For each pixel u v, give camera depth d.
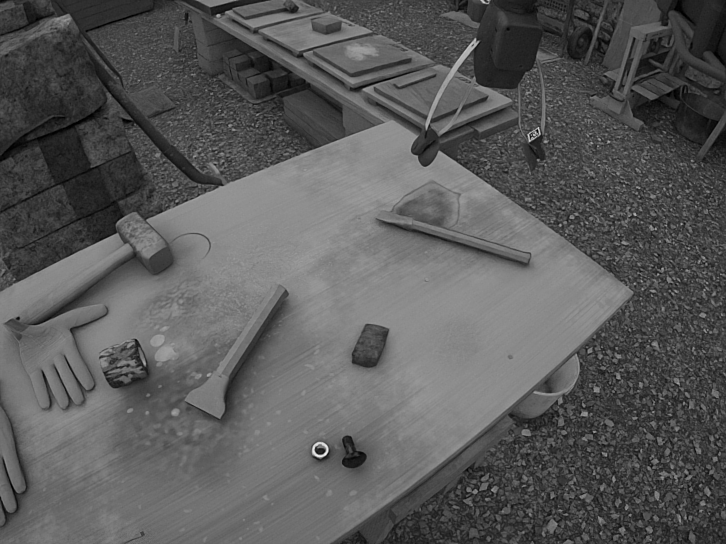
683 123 2.469
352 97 1.700
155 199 1.272
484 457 1.251
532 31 0.416
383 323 0.645
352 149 0.928
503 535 1.097
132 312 0.648
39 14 2.111
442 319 0.651
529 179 2.117
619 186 2.112
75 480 0.476
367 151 0.924
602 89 2.837
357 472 0.505
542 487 1.184
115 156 1.114
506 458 1.247
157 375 0.581
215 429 0.535
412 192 0.838
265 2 2.357
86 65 0.936
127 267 0.707
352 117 1.734
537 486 1.187
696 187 2.149
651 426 1.290
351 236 0.759
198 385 0.574
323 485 0.494
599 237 1.862
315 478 0.500
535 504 1.153
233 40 2.746
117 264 0.679
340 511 0.475
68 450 0.501
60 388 0.543
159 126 2.398
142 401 0.554
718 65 0.135
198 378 0.581
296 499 0.483
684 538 1.044
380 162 0.899
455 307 0.665
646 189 2.099
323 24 2.008
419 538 1.101
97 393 0.557
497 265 0.721
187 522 0.457
